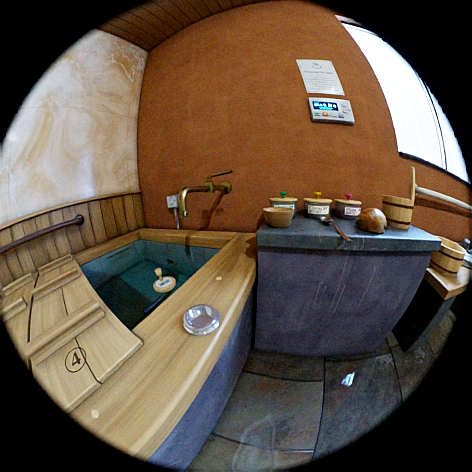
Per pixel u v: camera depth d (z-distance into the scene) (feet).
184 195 1.333
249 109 1.744
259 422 0.612
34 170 0.672
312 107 1.326
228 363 0.861
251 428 0.541
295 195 1.940
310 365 1.269
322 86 1.133
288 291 1.264
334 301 1.091
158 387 0.295
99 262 2.044
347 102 1.042
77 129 1.271
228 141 2.058
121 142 2.422
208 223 2.675
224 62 1.471
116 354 0.364
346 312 1.056
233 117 1.882
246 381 1.244
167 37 1.275
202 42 1.299
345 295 1.027
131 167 2.880
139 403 0.196
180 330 0.622
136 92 2.210
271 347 1.633
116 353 0.369
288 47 0.943
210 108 1.949
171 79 1.928
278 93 1.472
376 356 0.845
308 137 1.582
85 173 1.782
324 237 0.941
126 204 2.881
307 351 1.414
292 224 1.292
